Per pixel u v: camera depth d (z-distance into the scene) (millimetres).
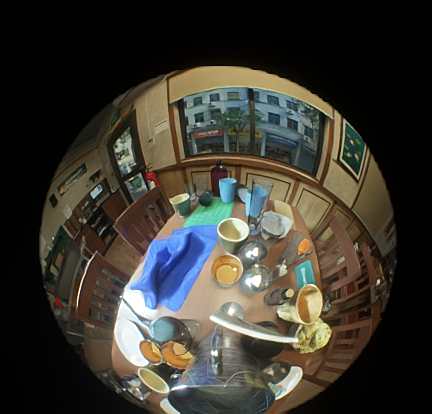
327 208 611
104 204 969
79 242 479
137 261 1149
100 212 1116
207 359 64
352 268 122
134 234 1503
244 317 197
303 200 732
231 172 804
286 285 232
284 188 741
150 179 860
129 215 355
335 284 204
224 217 411
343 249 206
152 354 109
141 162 773
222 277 262
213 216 419
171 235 369
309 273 198
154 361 85
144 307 206
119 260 1161
